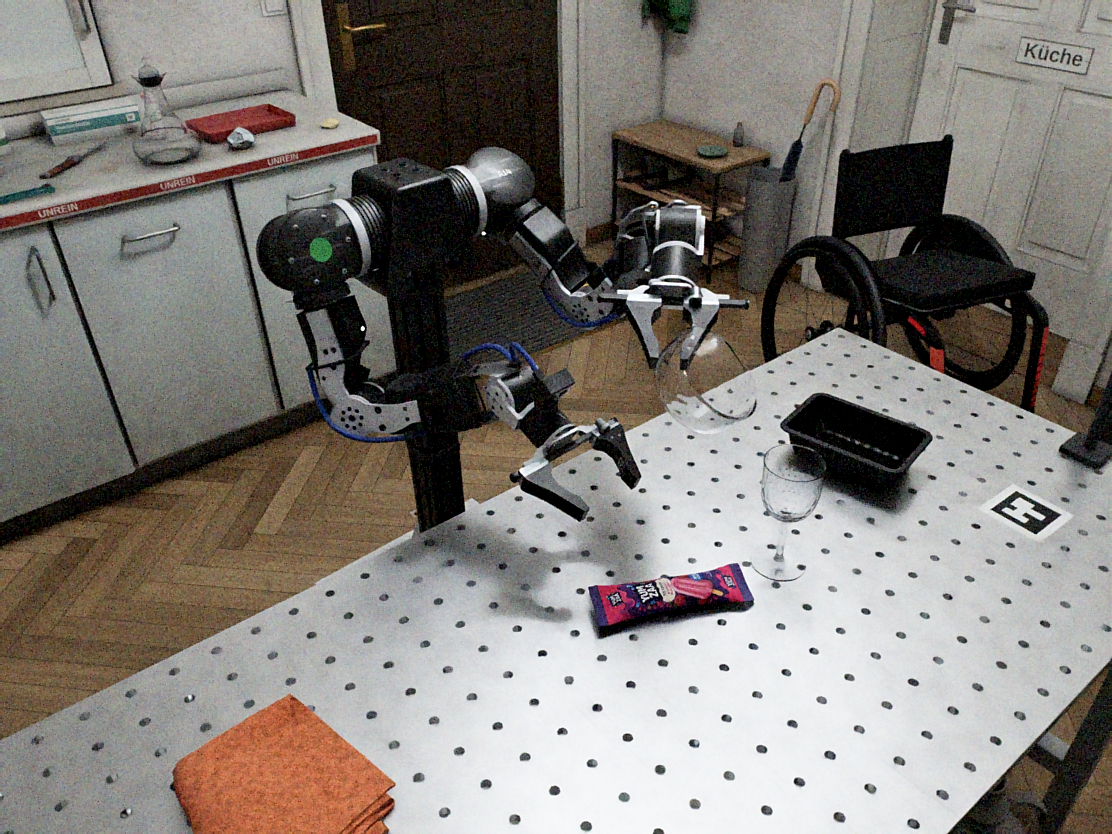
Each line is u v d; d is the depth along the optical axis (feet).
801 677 3.324
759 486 4.263
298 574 7.635
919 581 3.724
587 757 3.059
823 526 4.019
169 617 7.246
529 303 11.738
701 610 3.611
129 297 7.543
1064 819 5.416
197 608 7.324
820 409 4.610
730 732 3.132
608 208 13.324
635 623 3.559
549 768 3.026
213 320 8.103
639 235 3.932
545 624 3.563
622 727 3.157
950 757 3.033
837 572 3.777
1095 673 3.314
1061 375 9.645
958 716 3.169
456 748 3.105
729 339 10.882
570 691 3.290
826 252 8.522
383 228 3.776
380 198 3.787
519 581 3.764
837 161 10.951
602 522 4.067
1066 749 5.267
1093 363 9.321
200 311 7.988
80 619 7.242
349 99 10.074
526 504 4.181
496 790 2.961
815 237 8.788
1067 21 9.463
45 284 7.086
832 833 2.816
